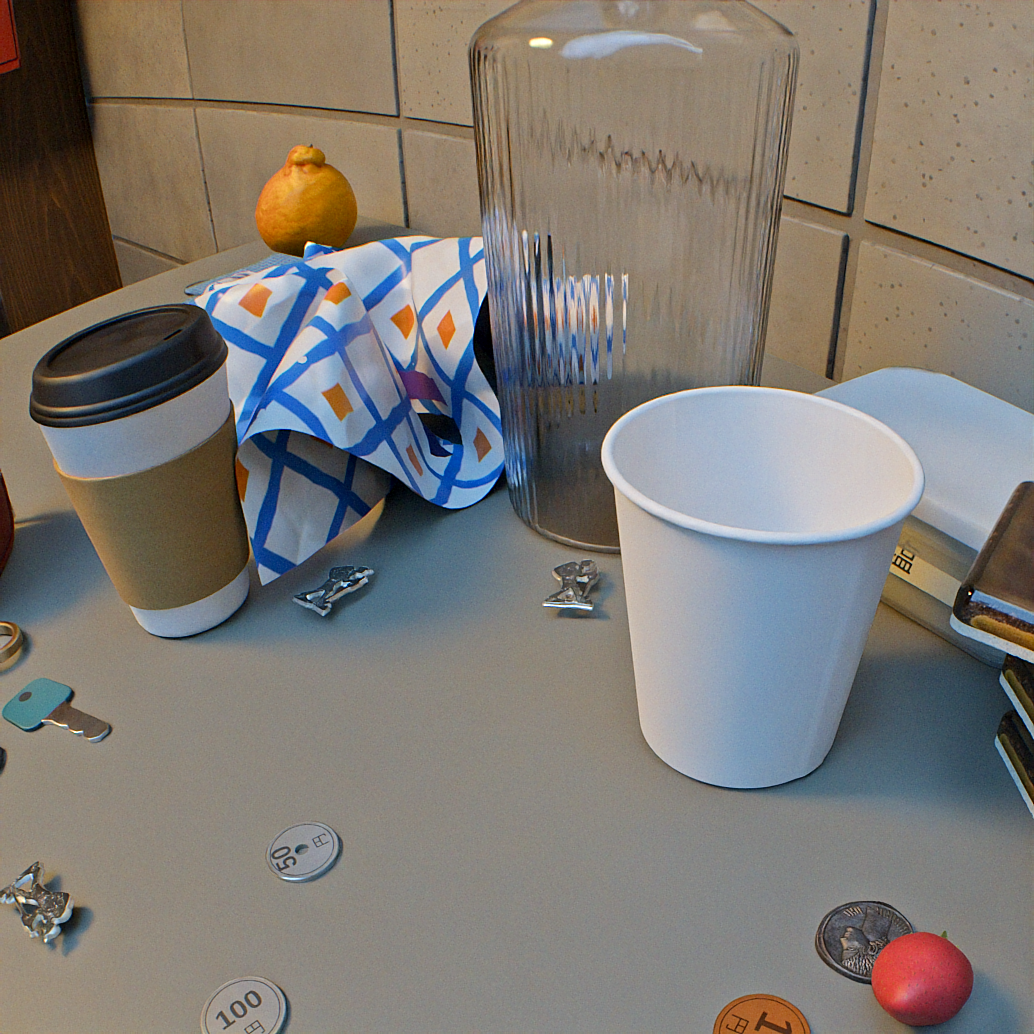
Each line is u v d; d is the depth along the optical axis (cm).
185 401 26.7
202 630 33.4
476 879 27.4
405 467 35.5
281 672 32.4
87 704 31.4
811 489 28.3
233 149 74.7
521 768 30.0
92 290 109.4
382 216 66.1
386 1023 24.6
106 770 29.5
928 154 36.9
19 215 95.0
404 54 53.7
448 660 32.9
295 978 25.2
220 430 28.7
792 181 42.5
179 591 31.5
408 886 27.2
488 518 38.3
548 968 25.8
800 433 27.2
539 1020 24.8
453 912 26.7
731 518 29.4
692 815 29.1
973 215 37.4
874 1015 25.3
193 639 33.5
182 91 74.9
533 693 32.0
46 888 26.6
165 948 25.6
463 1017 24.8
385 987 25.2
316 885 27.1
